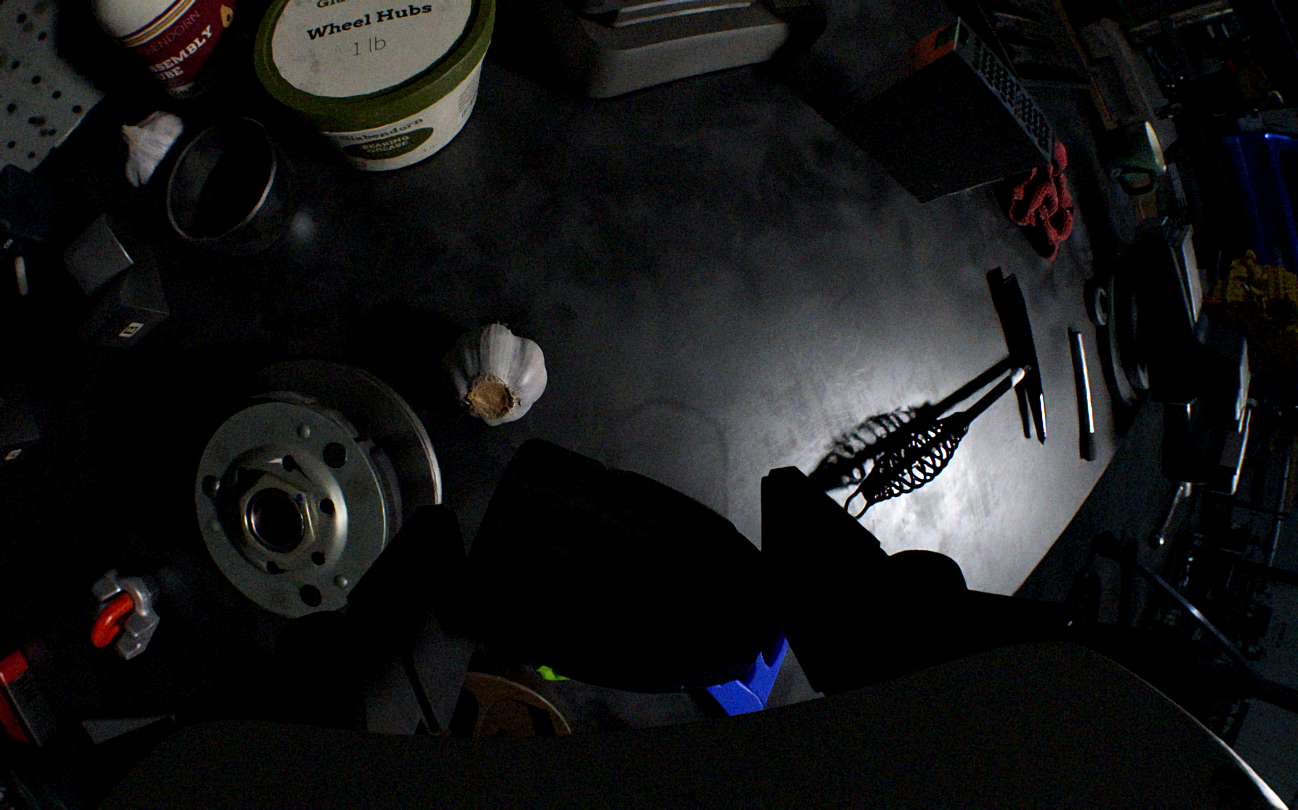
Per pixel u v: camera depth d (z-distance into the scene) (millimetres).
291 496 174
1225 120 2296
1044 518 416
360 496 191
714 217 293
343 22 156
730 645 82
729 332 300
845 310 322
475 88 225
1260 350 1955
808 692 340
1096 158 440
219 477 172
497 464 270
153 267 200
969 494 371
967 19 353
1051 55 369
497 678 253
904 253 335
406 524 91
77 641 188
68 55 101
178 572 219
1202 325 330
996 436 377
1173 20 278
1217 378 305
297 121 165
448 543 96
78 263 152
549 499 83
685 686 85
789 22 247
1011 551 400
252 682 53
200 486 170
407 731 64
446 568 92
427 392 258
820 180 311
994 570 394
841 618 70
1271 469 3595
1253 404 2824
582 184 271
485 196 258
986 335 366
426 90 171
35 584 174
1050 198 350
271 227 210
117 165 184
